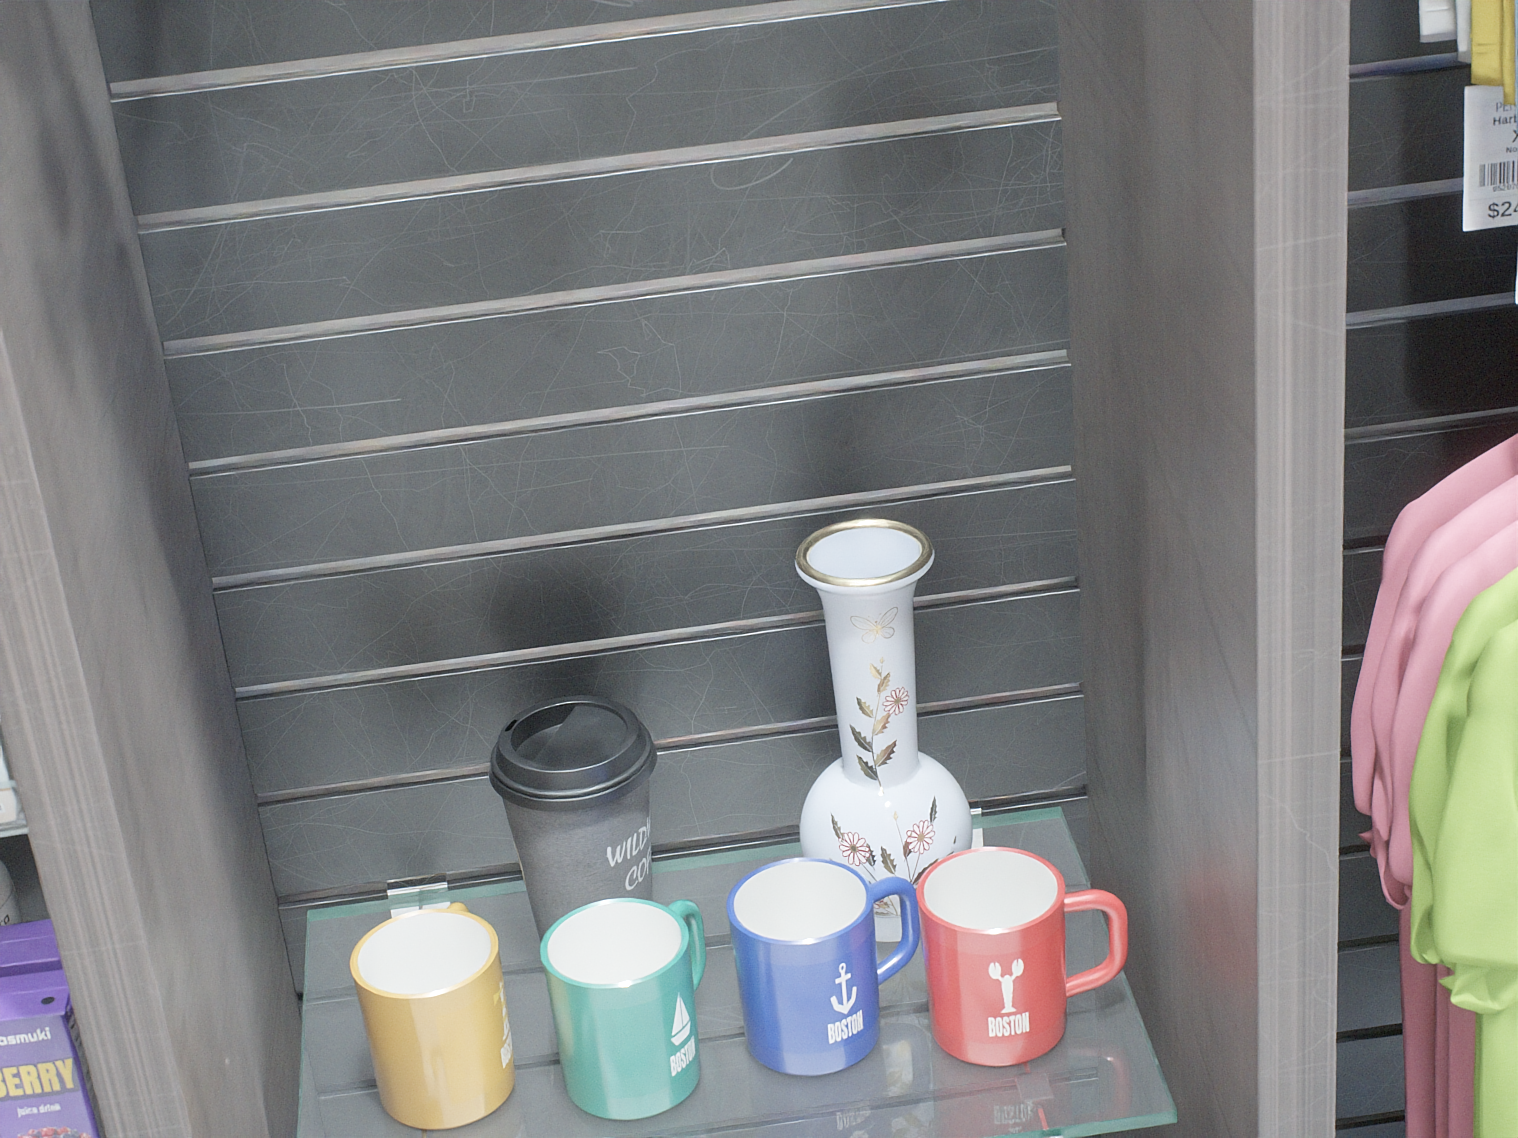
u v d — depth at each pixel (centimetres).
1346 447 169.3
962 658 173.2
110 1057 130.8
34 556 118.3
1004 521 169.0
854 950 153.6
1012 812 179.0
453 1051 152.9
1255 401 121.5
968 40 154.6
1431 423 170.5
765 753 174.8
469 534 165.4
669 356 161.5
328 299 157.5
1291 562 125.4
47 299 124.6
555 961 155.4
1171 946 157.3
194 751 150.2
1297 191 117.0
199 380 158.9
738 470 165.4
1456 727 145.3
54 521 119.4
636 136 155.0
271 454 162.9
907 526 160.2
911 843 162.5
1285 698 128.8
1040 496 168.5
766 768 175.3
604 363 161.2
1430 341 166.5
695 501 166.0
